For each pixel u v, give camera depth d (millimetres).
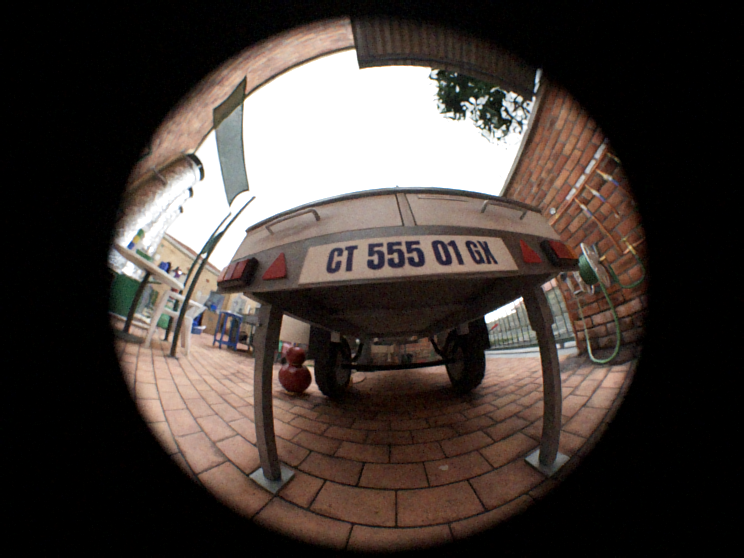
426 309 631
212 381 380
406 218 275
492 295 425
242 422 228
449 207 287
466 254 208
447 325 901
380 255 225
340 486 106
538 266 179
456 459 170
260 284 238
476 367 658
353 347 1460
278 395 641
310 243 271
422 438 333
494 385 658
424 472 151
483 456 139
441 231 244
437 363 928
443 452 222
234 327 1956
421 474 145
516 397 374
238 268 240
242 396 424
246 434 178
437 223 259
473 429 296
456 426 359
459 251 212
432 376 1434
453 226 249
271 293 301
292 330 873
